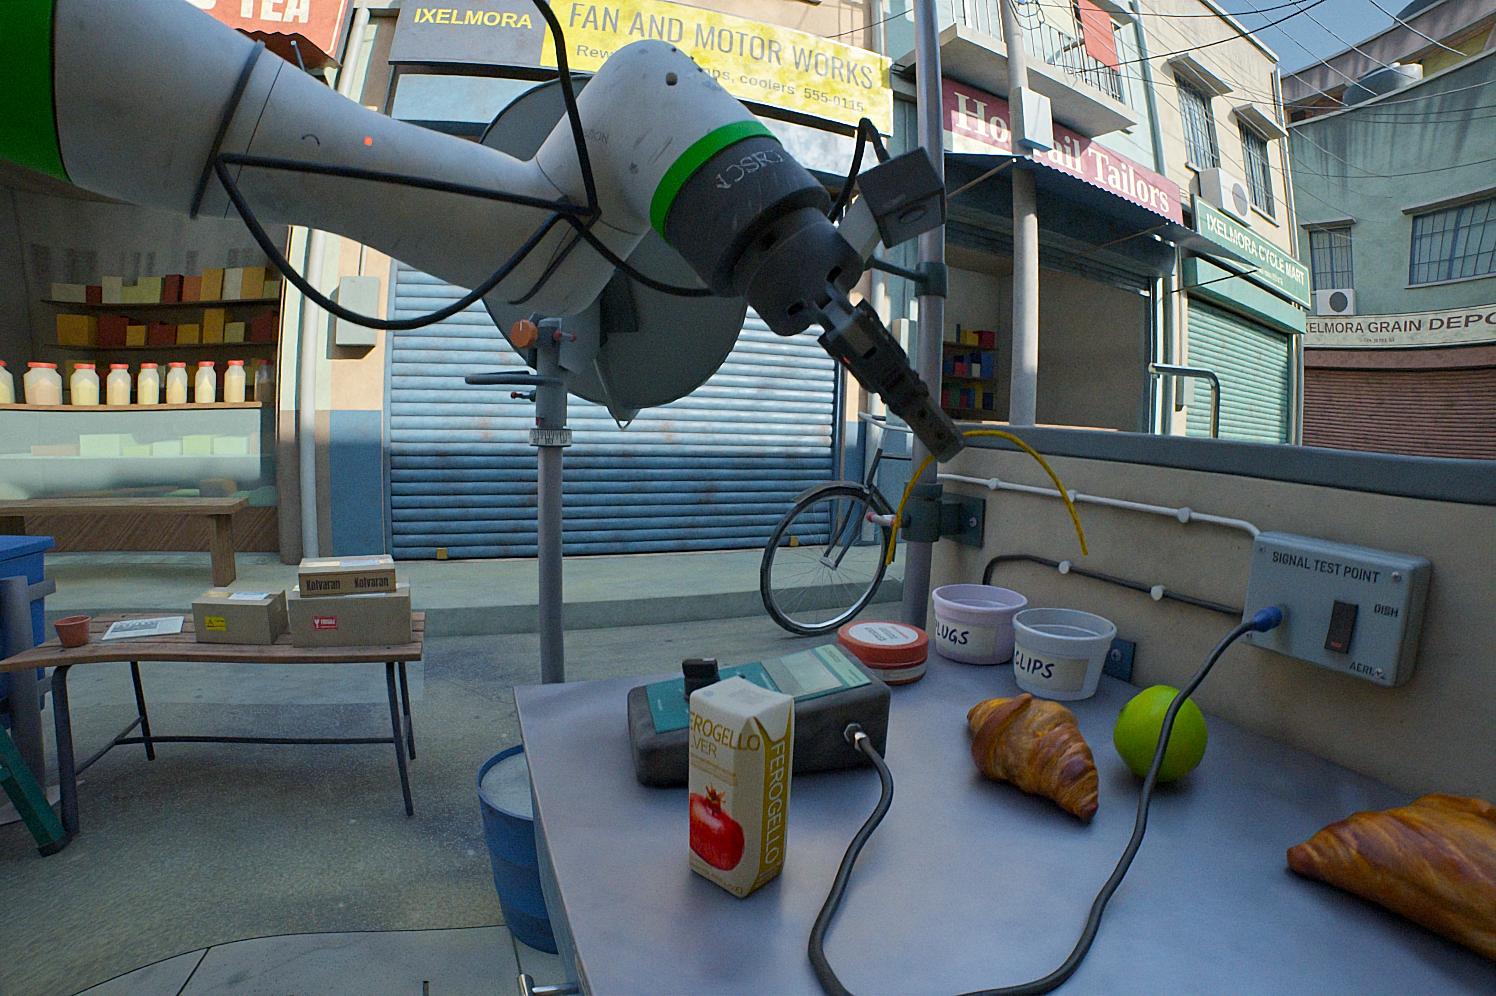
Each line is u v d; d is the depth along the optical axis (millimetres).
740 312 1208
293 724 1818
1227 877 278
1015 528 749
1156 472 572
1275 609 392
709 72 3680
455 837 1417
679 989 238
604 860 330
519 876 1055
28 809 1062
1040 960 245
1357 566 348
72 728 1505
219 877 1058
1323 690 397
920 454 801
